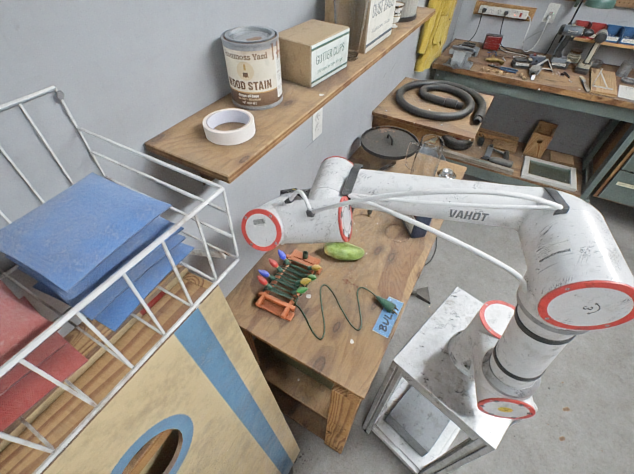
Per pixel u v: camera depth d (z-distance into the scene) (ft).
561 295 1.464
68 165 1.658
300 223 1.843
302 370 4.263
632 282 1.370
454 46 7.337
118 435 1.830
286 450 4.403
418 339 3.368
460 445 3.293
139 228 1.318
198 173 2.477
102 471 1.804
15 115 1.399
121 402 1.784
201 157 1.867
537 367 2.032
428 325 3.474
